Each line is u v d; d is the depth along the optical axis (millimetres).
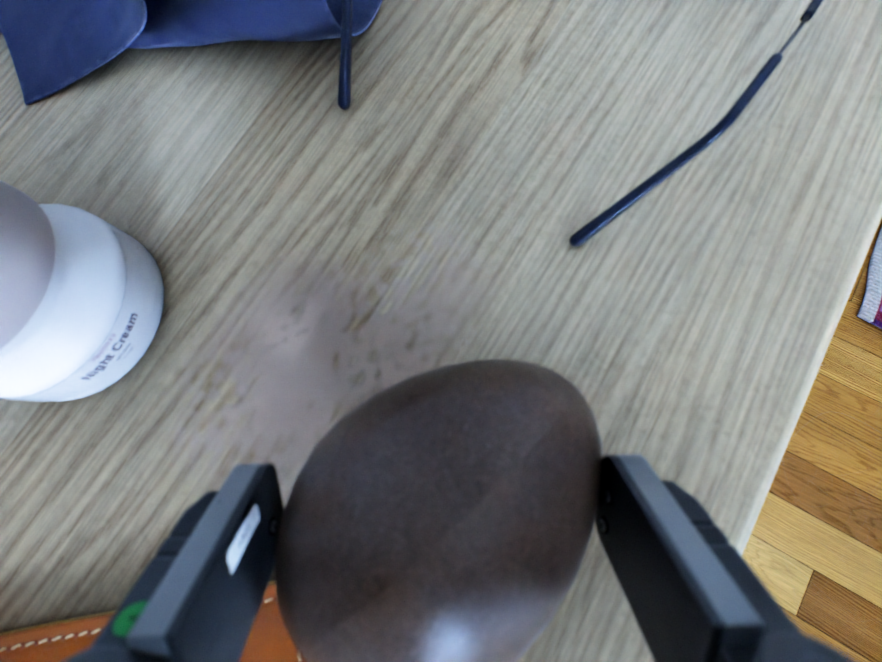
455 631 66
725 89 148
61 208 132
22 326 108
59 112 176
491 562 68
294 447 131
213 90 171
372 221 149
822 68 147
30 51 179
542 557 72
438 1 171
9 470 139
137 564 128
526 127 152
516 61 160
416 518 68
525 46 161
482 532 68
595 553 117
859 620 712
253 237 152
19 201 110
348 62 153
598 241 139
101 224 133
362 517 70
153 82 175
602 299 134
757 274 131
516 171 148
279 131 163
